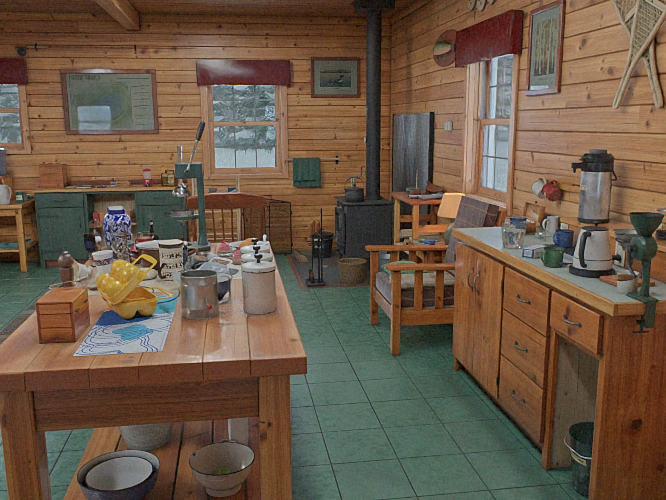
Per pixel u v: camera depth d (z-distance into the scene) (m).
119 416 1.803
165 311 2.211
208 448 2.453
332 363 4.195
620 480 2.507
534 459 2.984
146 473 2.373
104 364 1.730
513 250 3.227
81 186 6.963
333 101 7.571
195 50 7.246
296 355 1.786
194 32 7.208
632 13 3.003
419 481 2.808
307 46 7.411
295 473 2.879
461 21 5.257
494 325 3.360
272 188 7.663
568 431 2.798
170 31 7.171
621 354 2.402
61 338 1.899
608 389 2.422
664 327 2.406
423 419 3.395
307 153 7.644
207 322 2.091
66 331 1.897
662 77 2.844
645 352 2.415
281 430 1.867
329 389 3.786
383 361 4.224
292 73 7.444
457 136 5.443
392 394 3.709
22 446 1.767
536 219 3.797
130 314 2.102
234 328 2.027
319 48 7.434
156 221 7.110
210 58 7.287
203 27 7.212
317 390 3.773
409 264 4.274
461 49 5.025
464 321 3.802
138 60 7.180
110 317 2.146
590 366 2.838
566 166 3.686
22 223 6.774
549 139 3.873
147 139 7.354
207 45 7.254
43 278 6.579
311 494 2.715
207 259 2.837
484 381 3.524
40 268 7.038
